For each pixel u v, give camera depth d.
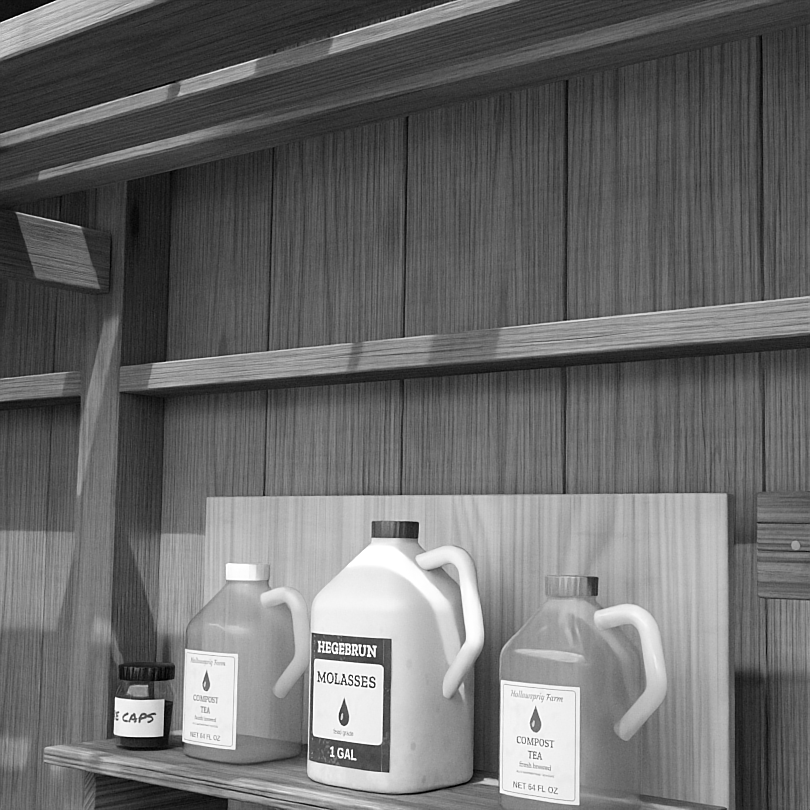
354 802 1.304
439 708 1.375
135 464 2.005
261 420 1.921
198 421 2.004
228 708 1.506
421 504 1.586
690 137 1.526
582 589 1.282
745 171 1.480
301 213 1.905
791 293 1.435
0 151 1.597
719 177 1.499
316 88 1.352
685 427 1.500
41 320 2.271
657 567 1.385
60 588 2.178
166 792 1.669
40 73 1.322
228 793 1.405
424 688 1.362
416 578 1.393
